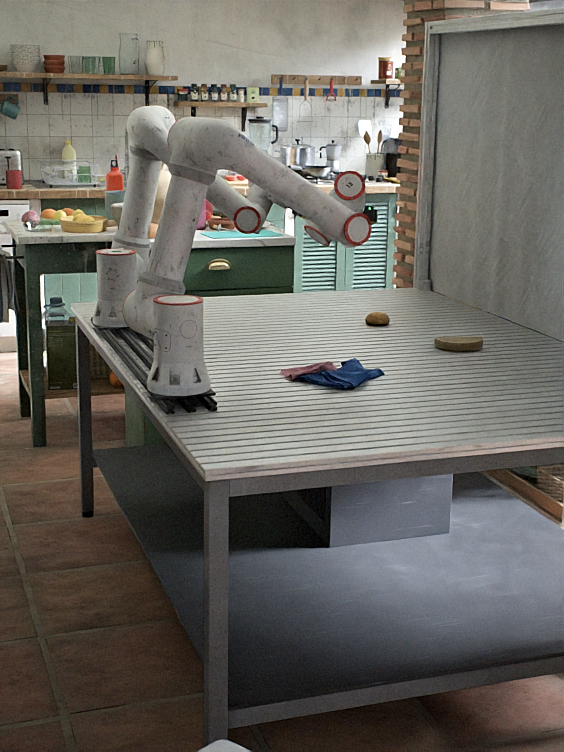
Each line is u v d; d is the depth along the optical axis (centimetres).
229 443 234.2
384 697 245.3
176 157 266.5
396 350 319.6
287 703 237.7
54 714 272.3
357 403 265.2
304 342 326.8
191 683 286.8
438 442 237.2
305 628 266.8
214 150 256.8
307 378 282.6
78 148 667.6
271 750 259.1
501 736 266.3
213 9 674.9
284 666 249.4
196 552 308.7
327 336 335.1
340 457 226.9
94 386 479.7
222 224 453.0
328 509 312.1
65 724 268.4
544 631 267.6
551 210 335.5
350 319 359.9
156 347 260.6
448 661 252.8
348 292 406.9
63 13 647.7
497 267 366.8
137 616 322.1
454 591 287.7
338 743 262.1
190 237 270.1
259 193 330.6
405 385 281.8
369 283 688.8
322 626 267.9
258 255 437.0
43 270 452.6
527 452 241.8
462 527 329.4
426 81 397.4
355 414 256.3
